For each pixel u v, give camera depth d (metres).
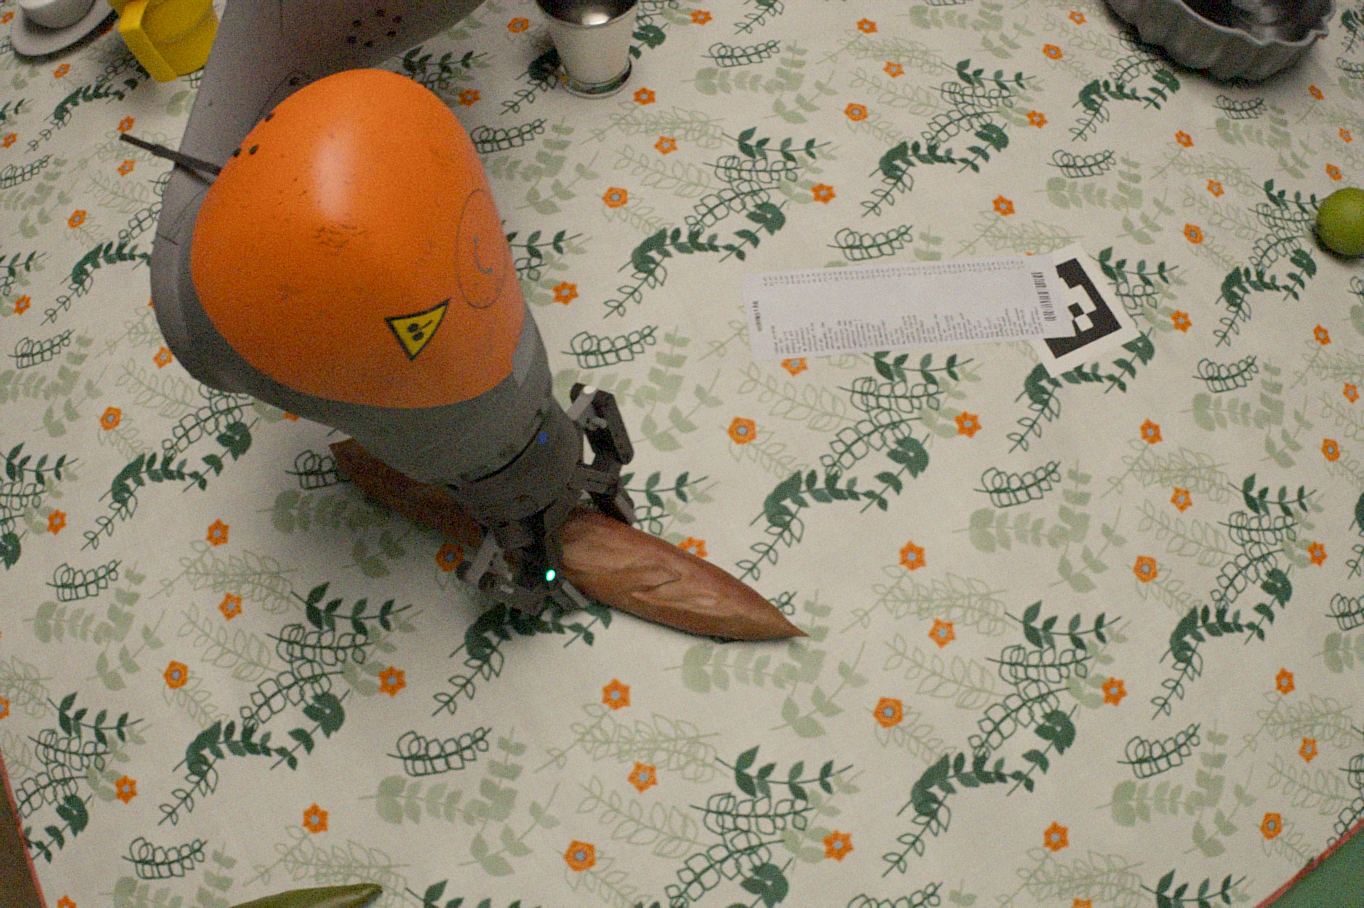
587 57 0.784
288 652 0.674
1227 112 0.836
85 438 0.735
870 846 0.623
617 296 0.767
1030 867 0.613
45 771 0.641
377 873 0.621
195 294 0.403
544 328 0.758
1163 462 0.712
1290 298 0.762
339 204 0.359
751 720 0.655
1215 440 0.717
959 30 0.865
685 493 0.711
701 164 0.809
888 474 0.713
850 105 0.831
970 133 0.820
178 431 0.735
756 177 0.804
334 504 0.712
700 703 0.659
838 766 0.642
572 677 0.667
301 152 0.360
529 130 0.826
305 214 0.357
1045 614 0.674
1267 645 0.659
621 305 0.764
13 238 0.810
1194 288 0.765
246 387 0.428
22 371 0.759
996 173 0.805
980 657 0.665
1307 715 0.638
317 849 0.626
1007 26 0.868
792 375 0.741
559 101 0.836
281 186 0.359
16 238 0.810
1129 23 0.875
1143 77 0.848
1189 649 0.661
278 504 0.713
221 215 0.377
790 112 0.828
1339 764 0.622
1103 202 0.795
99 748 0.648
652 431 0.728
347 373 0.407
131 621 0.682
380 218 0.367
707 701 0.660
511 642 0.676
